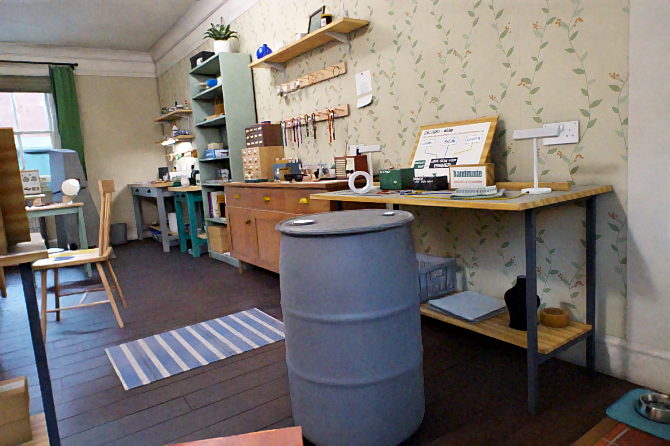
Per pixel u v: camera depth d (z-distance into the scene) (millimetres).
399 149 2627
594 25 1686
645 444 1383
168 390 1947
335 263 1331
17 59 5548
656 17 1521
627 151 1653
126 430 1668
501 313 1965
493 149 2113
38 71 5662
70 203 4131
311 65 3247
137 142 6395
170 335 2580
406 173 2169
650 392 1652
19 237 1257
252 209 3380
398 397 1412
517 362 1963
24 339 2708
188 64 5346
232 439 830
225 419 1693
